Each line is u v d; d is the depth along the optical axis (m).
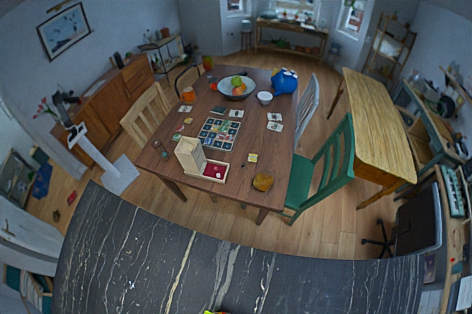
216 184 0.758
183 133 0.946
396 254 0.635
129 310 0.338
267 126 0.958
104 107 1.463
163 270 0.459
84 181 1.549
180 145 0.677
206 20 2.634
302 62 3.101
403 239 0.636
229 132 0.932
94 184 0.650
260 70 1.369
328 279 0.423
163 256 0.491
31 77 0.579
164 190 1.520
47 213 1.195
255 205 0.718
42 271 0.475
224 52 3.191
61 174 1.594
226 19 2.632
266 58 3.155
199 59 2.971
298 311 0.367
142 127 2.044
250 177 0.776
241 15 2.715
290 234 1.266
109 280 0.397
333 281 0.415
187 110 1.065
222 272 0.467
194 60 2.969
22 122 0.602
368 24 1.693
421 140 1.242
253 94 1.148
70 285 0.318
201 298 0.409
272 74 1.244
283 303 0.392
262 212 0.943
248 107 1.063
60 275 0.326
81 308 0.265
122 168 1.653
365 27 1.789
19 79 0.427
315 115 2.093
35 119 0.781
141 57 1.746
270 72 1.348
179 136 0.921
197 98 1.140
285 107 1.062
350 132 0.666
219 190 0.741
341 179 0.569
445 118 0.833
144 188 1.528
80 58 1.147
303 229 1.282
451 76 0.651
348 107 1.218
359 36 2.023
